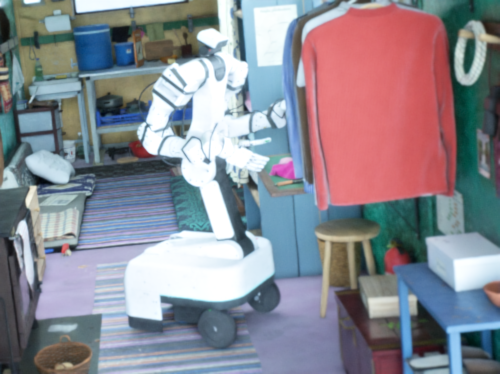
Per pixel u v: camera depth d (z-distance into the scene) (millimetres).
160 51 9011
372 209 4793
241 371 4001
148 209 6803
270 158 4579
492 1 2892
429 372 3069
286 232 5041
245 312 4664
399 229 4305
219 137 3963
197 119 4287
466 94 3214
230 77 4409
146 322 4442
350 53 3209
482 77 3047
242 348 4235
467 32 2942
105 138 9258
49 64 9136
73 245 6014
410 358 3220
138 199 7128
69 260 5835
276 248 5058
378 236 4727
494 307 2758
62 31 9077
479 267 2905
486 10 2949
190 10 9020
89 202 7206
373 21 3190
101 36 8644
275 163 4459
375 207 4723
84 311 4928
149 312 4416
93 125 8536
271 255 4455
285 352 4148
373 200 3297
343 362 3896
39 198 7233
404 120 3265
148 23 9013
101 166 8499
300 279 5041
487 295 2751
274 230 5041
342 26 3196
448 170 3285
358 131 3252
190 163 4295
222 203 4308
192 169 4296
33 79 8995
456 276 2908
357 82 3225
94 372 4156
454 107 3355
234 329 4198
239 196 6513
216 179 4308
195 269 4228
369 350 3322
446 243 3060
